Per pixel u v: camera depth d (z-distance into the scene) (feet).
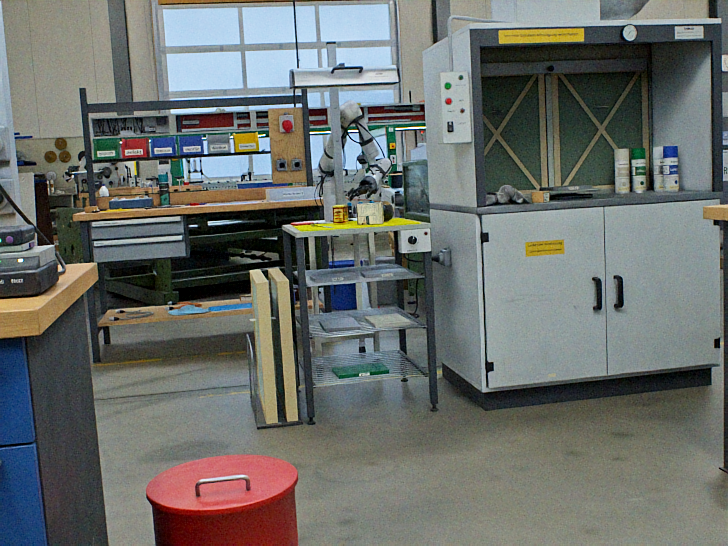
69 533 4.790
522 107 12.848
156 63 46.814
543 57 12.793
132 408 12.763
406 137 50.341
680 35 11.313
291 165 18.462
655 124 13.165
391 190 24.818
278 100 18.243
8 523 4.127
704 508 7.976
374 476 9.348
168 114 39.956
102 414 12.518
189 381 14.290
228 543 5.387
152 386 14.082
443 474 9.286
